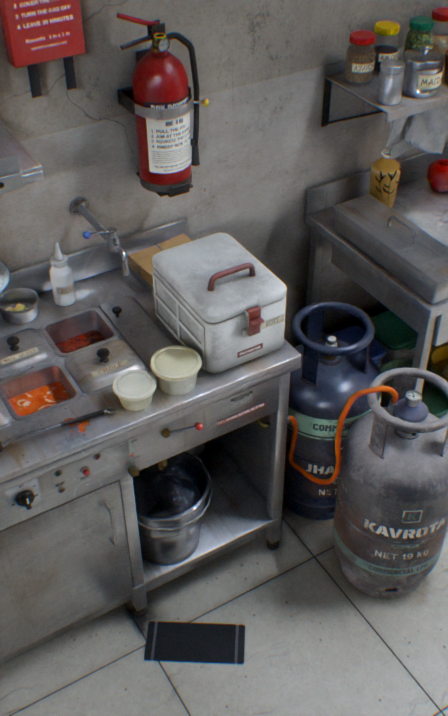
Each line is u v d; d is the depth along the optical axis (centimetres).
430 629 250.7
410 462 222.9
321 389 245.8
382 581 247.9
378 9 244.2
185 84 208.3
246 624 252.4
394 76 226.3
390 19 248.6
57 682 238.7
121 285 239.7
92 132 218.8
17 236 224.8
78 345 229.5
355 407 245.9
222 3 217.2
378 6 243.6
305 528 279.5
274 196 264.6
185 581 264.1
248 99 238.5
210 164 244.5
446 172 276.8
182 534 239.3
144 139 215.1
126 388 199.1
